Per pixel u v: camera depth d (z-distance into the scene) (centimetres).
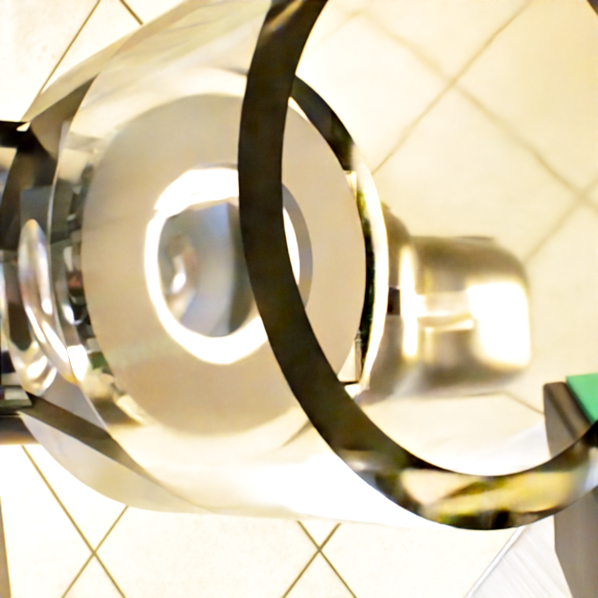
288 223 13.2
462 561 144.5
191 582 158.7
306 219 13.1
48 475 169.5
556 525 12.6
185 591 158.9
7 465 172.5
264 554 154.9
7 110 179.7
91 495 166.3
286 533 154.0
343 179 13.3
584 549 11.2
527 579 49.6
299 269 13.3
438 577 145.4
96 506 165.8
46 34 178.4
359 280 13.3
